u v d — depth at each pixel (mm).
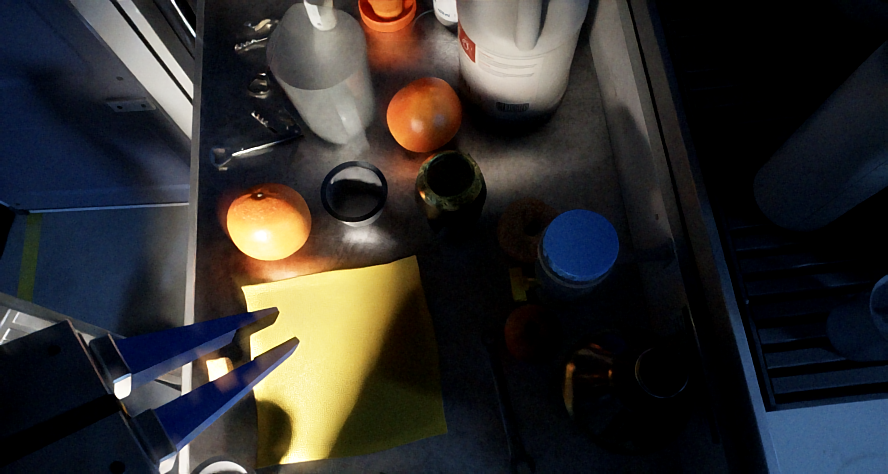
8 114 1340
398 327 742
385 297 756
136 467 304
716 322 586
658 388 446
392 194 806
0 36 1116
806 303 554
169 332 367
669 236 640
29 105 1309
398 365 726
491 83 735
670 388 446
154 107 1325
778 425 546
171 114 1384
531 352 668
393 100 764
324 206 741
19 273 1840
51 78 1233
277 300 762
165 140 1470
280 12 913
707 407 587
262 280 776
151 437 327
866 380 530
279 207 710
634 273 753
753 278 587
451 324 744
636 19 713
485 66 712
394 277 764
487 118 810
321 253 784
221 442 713
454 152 693
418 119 740
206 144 845
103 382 320
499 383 712
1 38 1121
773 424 546
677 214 640
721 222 586
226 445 711
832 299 554
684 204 631
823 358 538
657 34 662
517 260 766
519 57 677
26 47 1144
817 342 564
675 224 636
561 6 646
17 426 292
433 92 741
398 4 866
